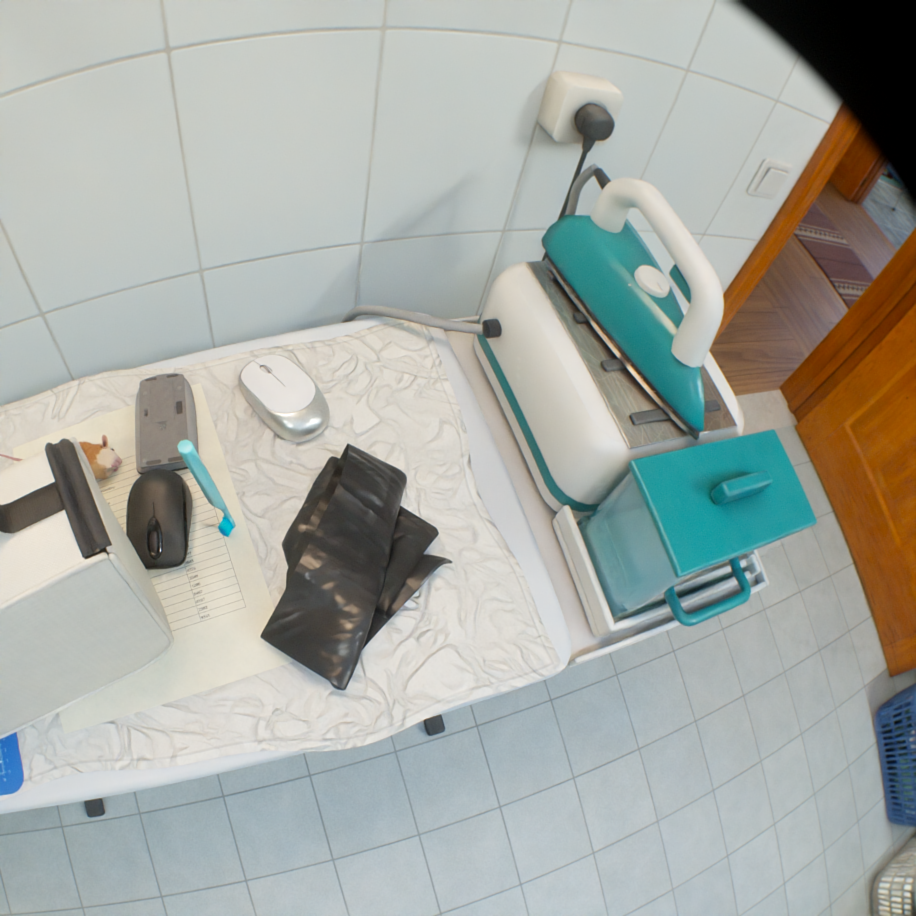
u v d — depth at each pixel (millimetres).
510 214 692
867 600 1503
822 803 1279
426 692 516
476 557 559
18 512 319
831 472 1583
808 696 1396
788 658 1437
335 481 566
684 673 1426
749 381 1784
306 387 584
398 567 526
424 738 1374
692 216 719
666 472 457
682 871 1244
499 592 548
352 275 751
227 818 1304
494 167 611
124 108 443
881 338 1220
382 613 509
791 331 1909
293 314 796
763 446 473
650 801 1313
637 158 607
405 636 533
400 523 559
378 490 536
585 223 510
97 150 478
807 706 1385
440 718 1358
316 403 580
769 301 1961
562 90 477
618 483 529
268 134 518
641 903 1221
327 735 503
